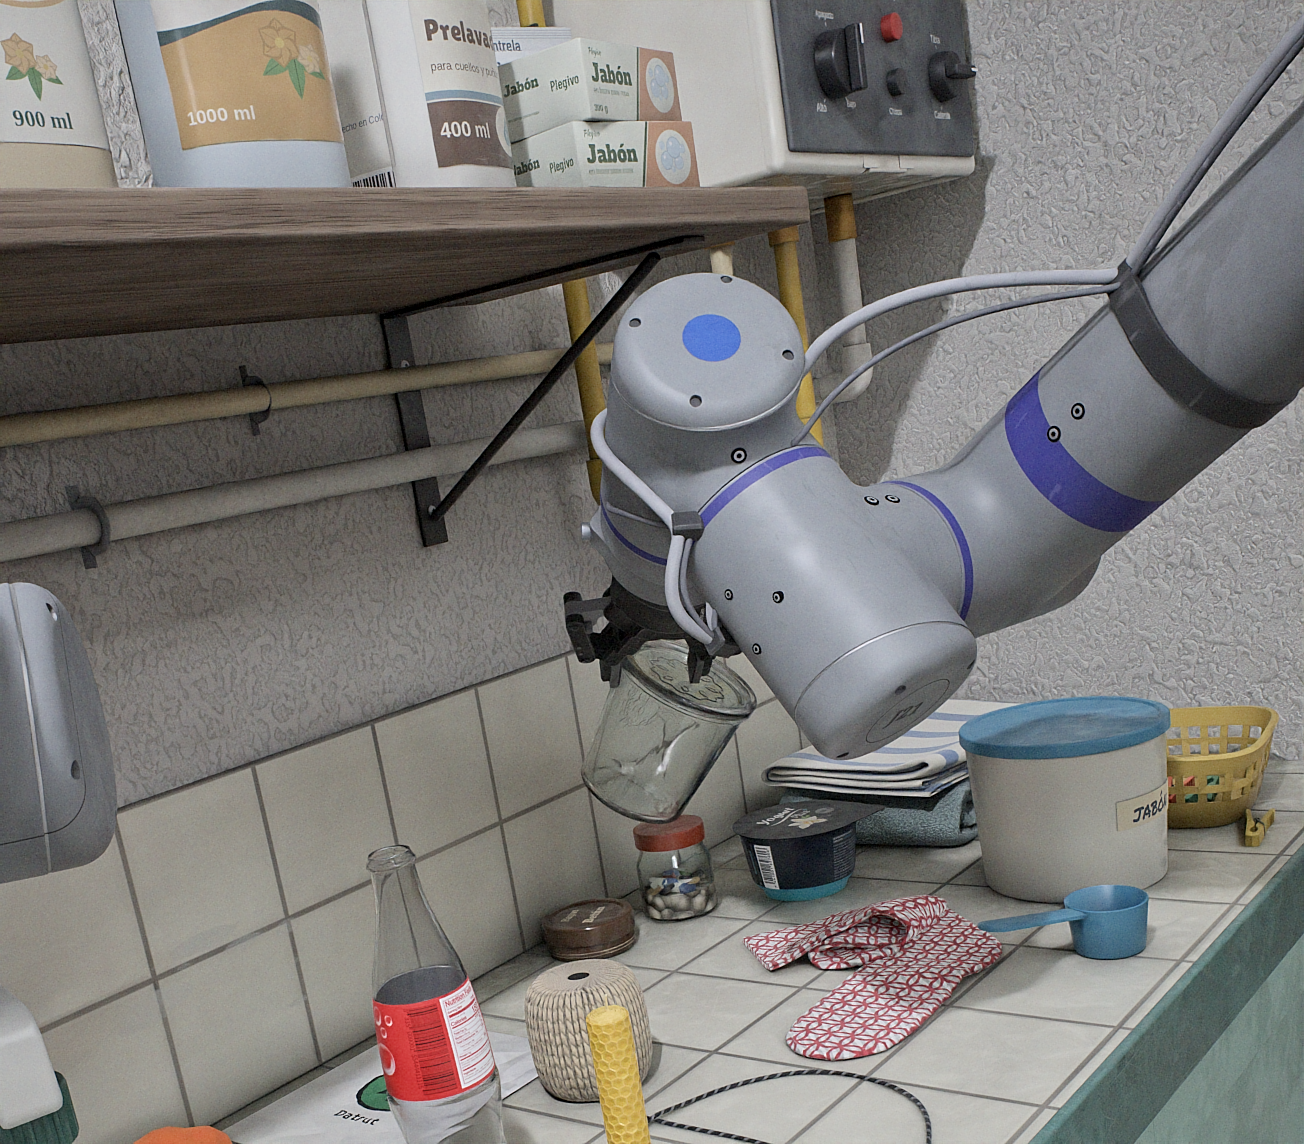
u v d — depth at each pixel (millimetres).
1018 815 1131
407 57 779
